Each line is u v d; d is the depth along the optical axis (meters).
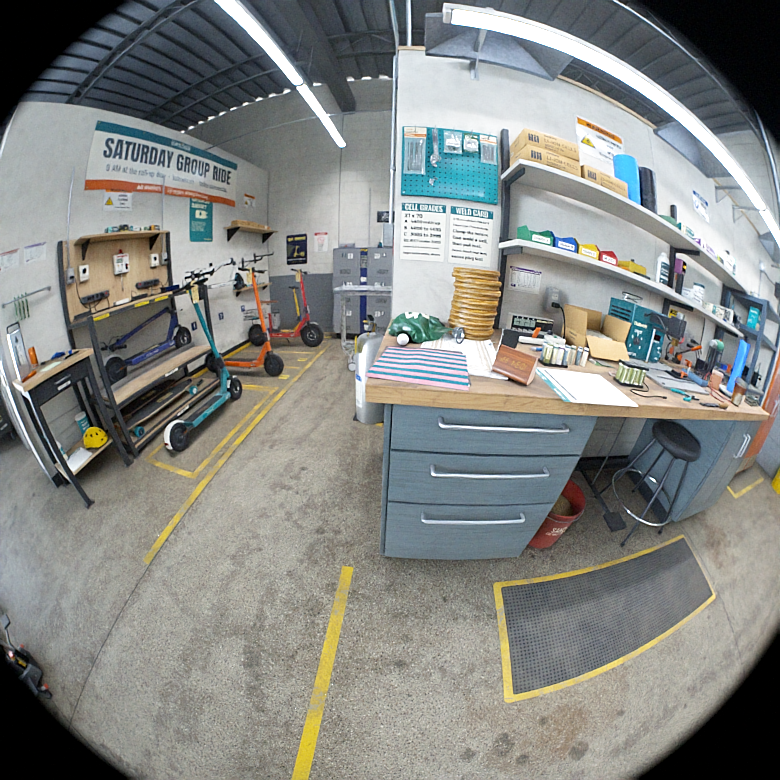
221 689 0.388
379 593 0.881
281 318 4.598
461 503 0.753
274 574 0.913
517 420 0.607
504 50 0.421
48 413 0.863
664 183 0.609
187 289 1.641
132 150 0.971
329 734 0.323
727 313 0.651
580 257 0.759
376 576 0.955
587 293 1.046
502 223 0.950
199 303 2.671
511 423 0.613
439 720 0.378
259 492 1.345
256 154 3.205
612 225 0.855
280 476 1.480
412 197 0.981
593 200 0.736
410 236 1.061
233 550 0.982
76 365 0.875
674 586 0.517
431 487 0.731
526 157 0.640
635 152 0.590
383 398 0.583
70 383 0.835
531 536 0.818
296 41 1.268
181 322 2.417
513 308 1.148
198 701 0.301
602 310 1.066
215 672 0.445
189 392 2.117
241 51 1.166
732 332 0.698
